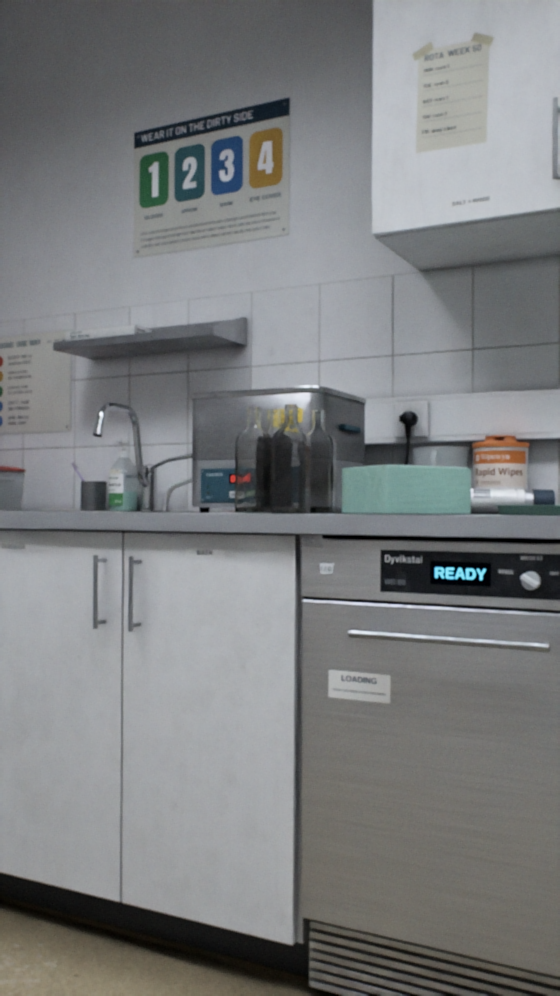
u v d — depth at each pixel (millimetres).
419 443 2191
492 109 1804
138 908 1943
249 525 1720
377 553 1620
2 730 2030
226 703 1765
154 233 2572
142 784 1855
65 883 1945
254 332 2417
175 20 2546
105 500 2569
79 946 1900
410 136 1882
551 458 2062
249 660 1742
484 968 1556
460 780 1549
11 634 2019
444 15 1850
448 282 2174
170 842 1823
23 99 2803
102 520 1880
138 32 2604
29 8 2793
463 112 1830
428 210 1863
